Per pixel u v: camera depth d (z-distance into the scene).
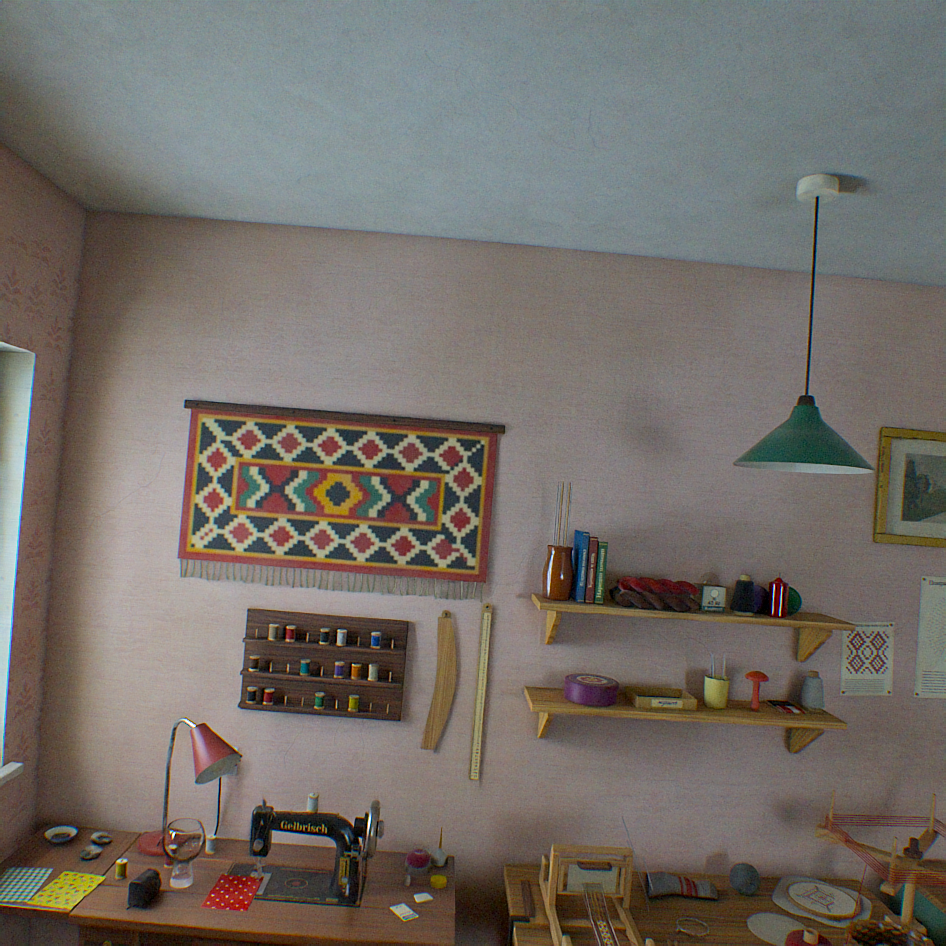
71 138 1.749
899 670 2.293
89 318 2.239
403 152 1.717
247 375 2.250
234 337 2.251
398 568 2.245
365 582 2.249
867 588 2.294
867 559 2.296
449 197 1.963
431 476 2.255
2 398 2.030
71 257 2.179
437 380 2.267
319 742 2.235
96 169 1.929
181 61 1.388
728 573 2.282
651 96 1.393
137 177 1.968
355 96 1.480
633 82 1.351
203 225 2.255
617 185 1.803
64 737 2.212
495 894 2.242
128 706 2.220
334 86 1.447
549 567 2.137
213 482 2.236
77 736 2.214
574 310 2.284
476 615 2.257
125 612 2.225
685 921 1.955
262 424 2.243
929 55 1.178
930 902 2.058
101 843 2.059
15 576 2.022
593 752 2.259
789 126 1.452
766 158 1.594
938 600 2.299
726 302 2.298
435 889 1.996
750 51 1.223
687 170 1.688
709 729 2.271
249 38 1.301
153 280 2.247
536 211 2.012
